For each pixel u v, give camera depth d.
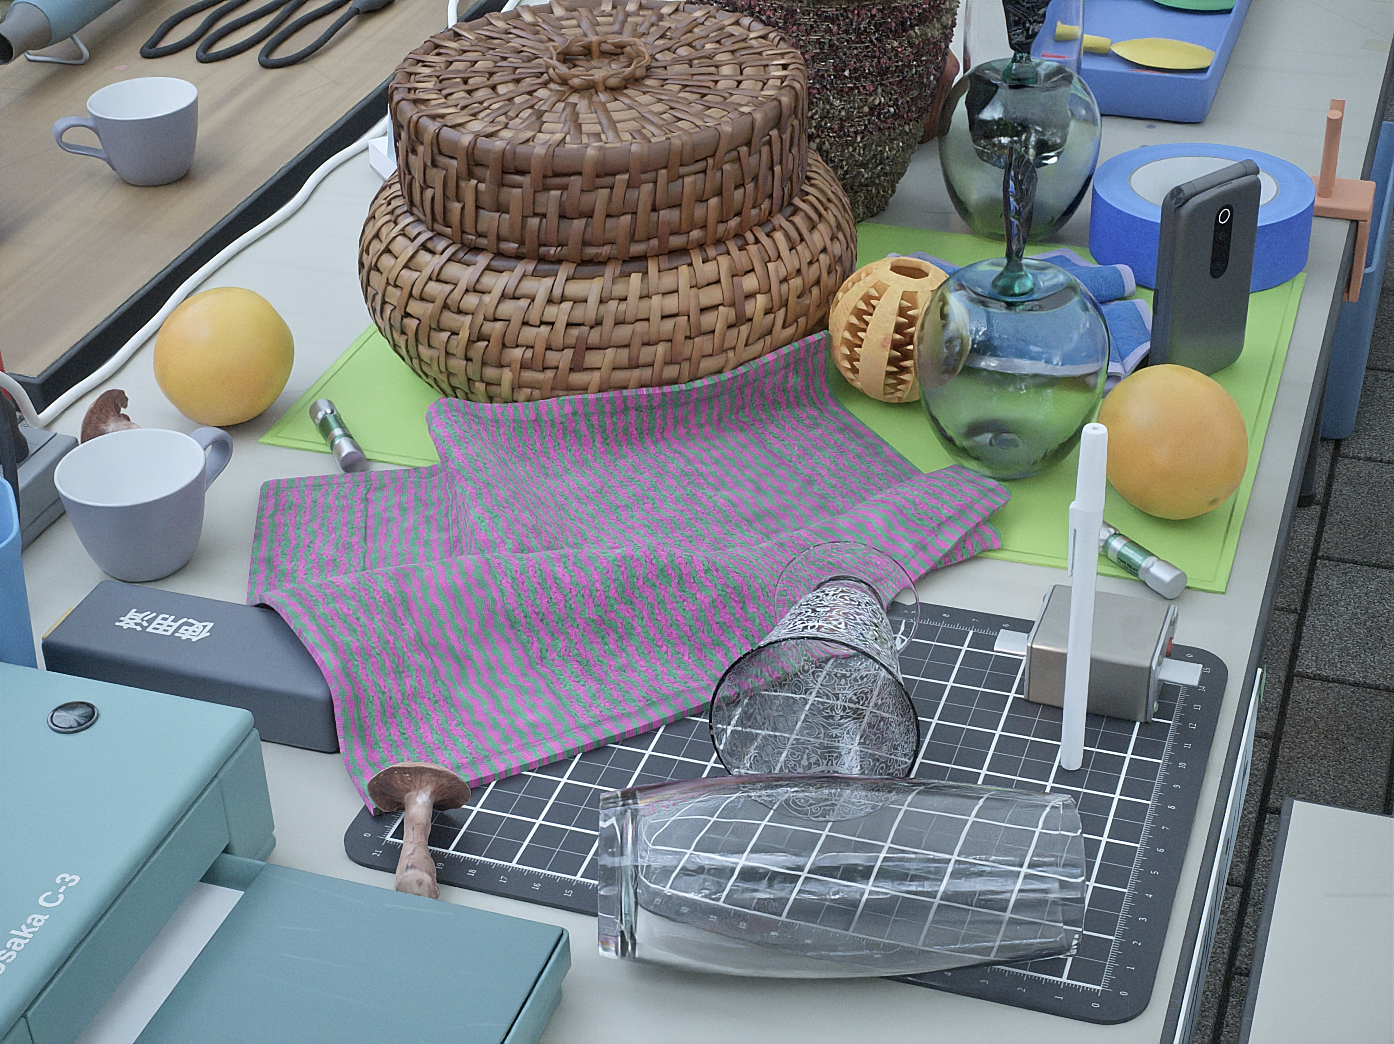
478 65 1.114
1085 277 1.180
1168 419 0.976
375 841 0.848
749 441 1.078
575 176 1.024
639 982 0.785
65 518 1.051
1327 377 2.239
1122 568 0.984
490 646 0.929
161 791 0.775
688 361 1.057
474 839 0.847
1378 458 2.386
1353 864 0.823
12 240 1.305
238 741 0.804
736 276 1.056
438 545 1.014
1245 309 1.113
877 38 1.187
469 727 0.898
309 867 0.841
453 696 0.911
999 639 0.914
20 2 1.493
